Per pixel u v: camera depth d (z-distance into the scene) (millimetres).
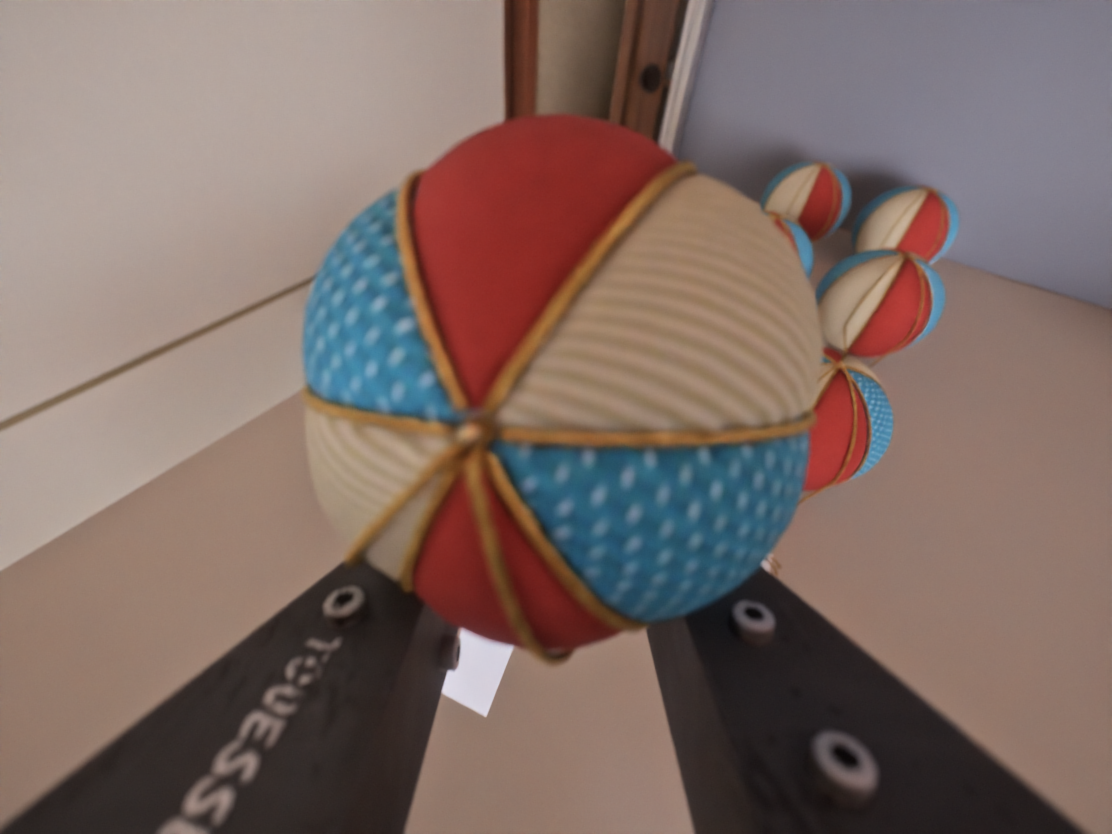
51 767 170
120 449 524
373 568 83
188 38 418
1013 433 323
